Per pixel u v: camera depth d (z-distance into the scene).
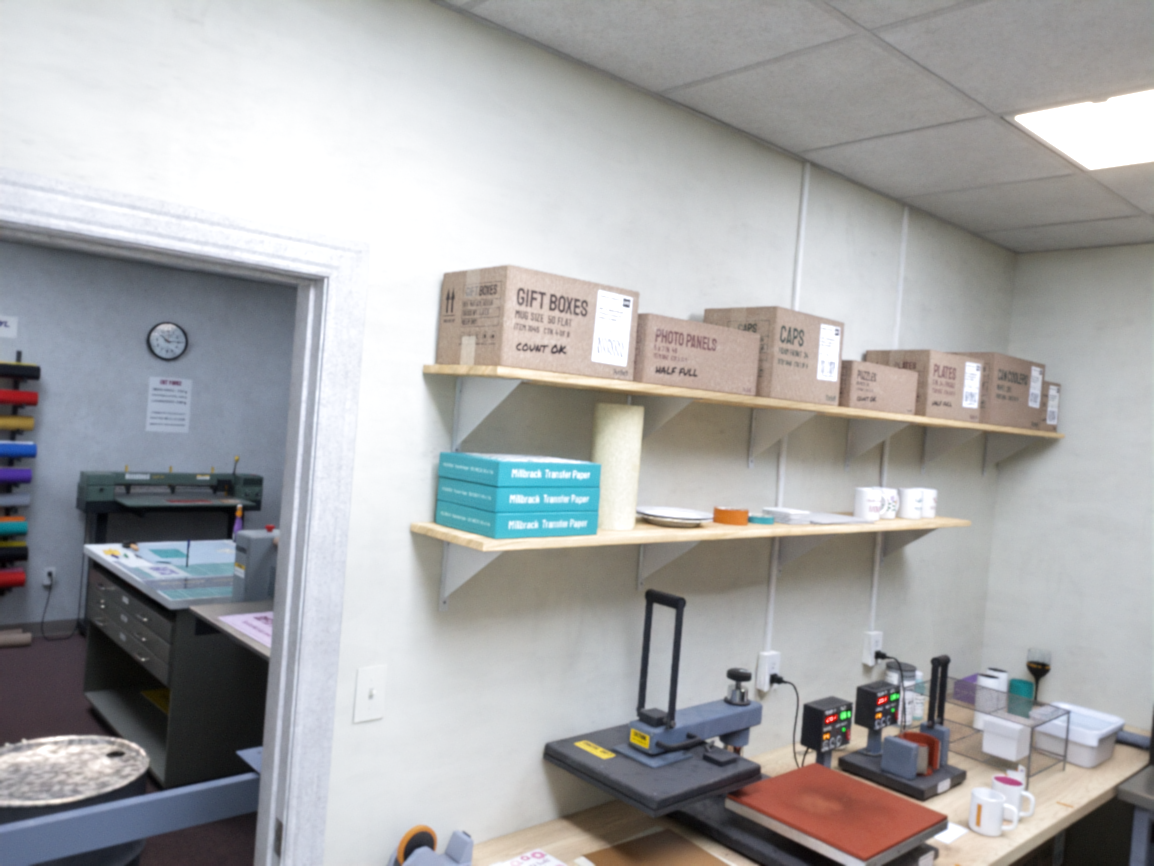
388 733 1.924
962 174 2.795
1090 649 3.560
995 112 2.258
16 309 5.980
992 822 2.352
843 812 2.123
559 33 1.996
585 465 1.920
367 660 1.879
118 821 2.153
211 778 3.977
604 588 2.329
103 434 6.380
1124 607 3.479
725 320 2.422
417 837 1.916
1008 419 3.289
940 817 2.139
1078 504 3.620
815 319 2.433
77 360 6.240
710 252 2.524
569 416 2.211
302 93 1.709
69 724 4.668
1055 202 3.031
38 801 2.263
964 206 3.175
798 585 2.916
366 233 1.816
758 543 2.758
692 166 2.452
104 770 2.517
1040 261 3.778
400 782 1.951
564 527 1.888
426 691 1.982
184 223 1.566
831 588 3.048
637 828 2.240
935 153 2.614
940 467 3.516
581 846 2.123
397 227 1.862
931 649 3.561
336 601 1.803
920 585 3.467
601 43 2.031
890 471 3.262
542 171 2.107
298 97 1.704
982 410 3.208
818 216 2.862
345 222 1.784
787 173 2.739
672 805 1.962
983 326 3.688
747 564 2.728
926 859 2.130
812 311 2.872
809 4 1.768
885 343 3.183
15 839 2.010
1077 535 3.617
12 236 1.456
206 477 6.637
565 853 2.083
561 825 2.223
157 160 1.546
